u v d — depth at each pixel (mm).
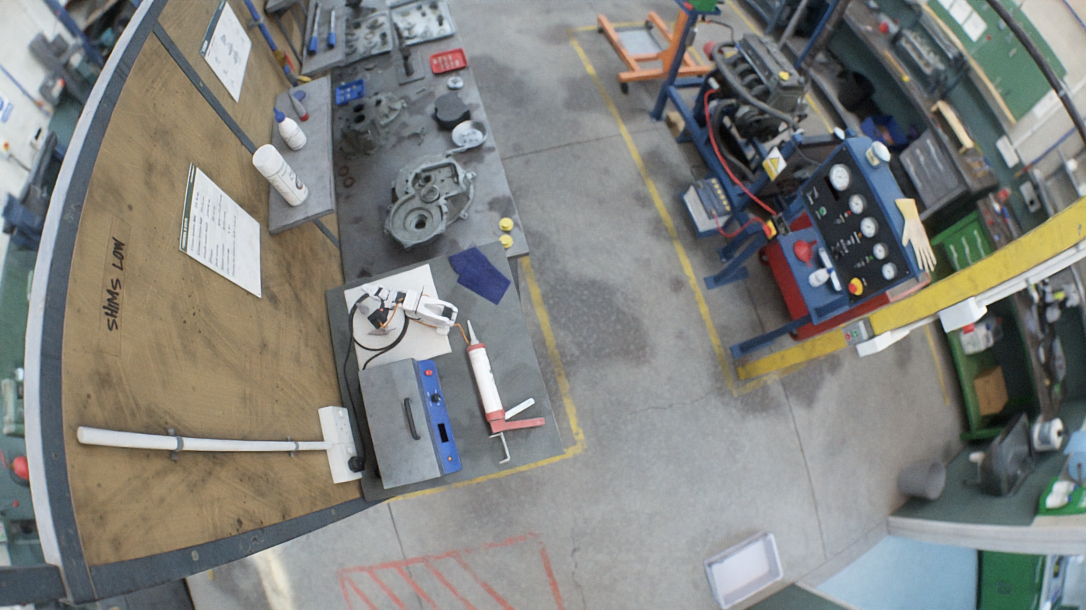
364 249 1582
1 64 824
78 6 1519
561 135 2696
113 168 422
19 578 116
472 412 1209
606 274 2402
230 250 779
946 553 1748
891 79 2445
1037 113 1112
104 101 383
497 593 1888
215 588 1795
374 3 2095
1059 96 443
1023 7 794
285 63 1145
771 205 2555
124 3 1884
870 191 1070
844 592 1777
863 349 1150
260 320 862
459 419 1203
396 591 1878
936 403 2116
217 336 676
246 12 918
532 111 2761
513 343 1270
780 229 1646
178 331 558
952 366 2192
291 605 1811
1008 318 1845
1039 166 1255
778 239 1628
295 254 1146
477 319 1292
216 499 526
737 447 2104
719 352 2264
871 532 1888
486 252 1356
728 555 1845
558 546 1968
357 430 1189
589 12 3139
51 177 1665
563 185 2577
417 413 1064
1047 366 1273
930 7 1647
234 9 837
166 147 572
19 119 1198
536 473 2085
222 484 558
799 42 2909
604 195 2556
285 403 877
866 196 1095
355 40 1970
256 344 819
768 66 1631
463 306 1304
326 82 1151
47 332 272
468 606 1862
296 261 1144
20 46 970
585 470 2088
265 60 1070
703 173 2618
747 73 1830
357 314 1296
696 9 1738
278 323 949
